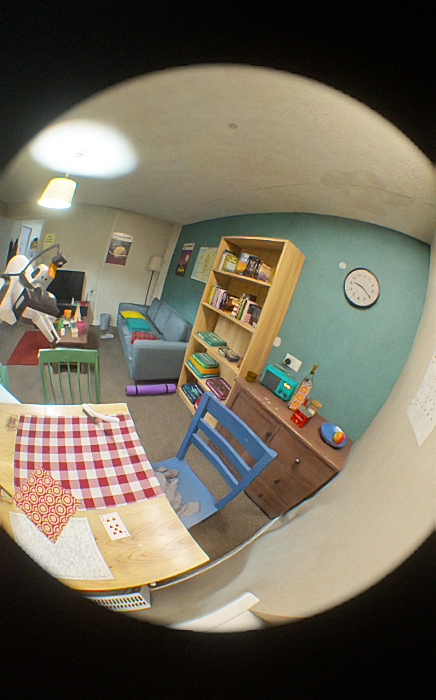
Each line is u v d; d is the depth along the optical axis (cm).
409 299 62.7
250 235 169.5
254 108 23.2
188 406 200.6
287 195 102.6
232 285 186.2
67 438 44.1
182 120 36.6
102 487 36.0
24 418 36.2
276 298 124.5
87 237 217.6
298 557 19.2
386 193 37.5
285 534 44.4
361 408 89.4
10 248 125.2
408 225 44.5
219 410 72.8
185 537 31.1
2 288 16.7
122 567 13.7
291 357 135.6
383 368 79.7
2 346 115.2
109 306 309.5
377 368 83.2
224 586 18.1
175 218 260.6
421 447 14.4
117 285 300.9
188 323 237.6
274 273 124.3
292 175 73.5
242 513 96.6
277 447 97.3
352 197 62.9
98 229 222.9
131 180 118.7
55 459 33.7
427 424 16.5
